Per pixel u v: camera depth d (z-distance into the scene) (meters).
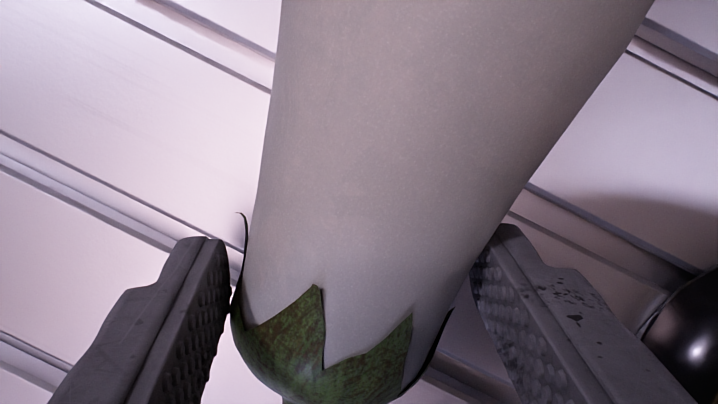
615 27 0.096
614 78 0.157
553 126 0.105
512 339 0.106
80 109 0.161
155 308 0.100
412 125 0.097
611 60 0.104
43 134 0.162
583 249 0.163
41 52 0.159
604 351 0.084
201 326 0.110
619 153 0.159
